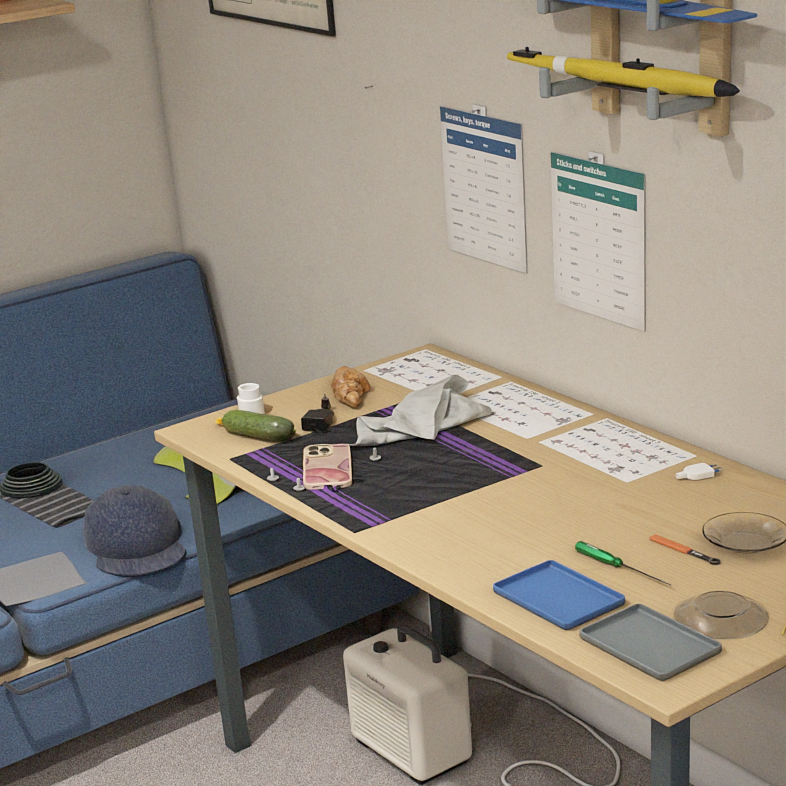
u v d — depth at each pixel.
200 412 3.728
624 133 2.600
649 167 2.582
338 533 2.501
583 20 2.585
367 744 3.145
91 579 3.034
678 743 2.094
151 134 3.723
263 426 2.800
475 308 3.061
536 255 2.871
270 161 3.443
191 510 2.959
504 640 3.350
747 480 2.589
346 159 3.223
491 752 3.140
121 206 3.739
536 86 2.723
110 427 3.704
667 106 2.350
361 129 3.150
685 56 2.445
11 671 2.963
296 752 3.174
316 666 3.453
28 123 3.536
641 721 3.075
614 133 2.617
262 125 3.419
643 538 2.431
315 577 3.322
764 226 2.438
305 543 3.261
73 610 2.982
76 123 3.604
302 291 3.520
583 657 2.142
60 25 3.505
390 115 3.063
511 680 3.365
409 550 2.436
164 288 3.723
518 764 3.093
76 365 3.629
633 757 3.101
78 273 3.731
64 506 3.315
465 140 2.910
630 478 2.616
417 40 2.925
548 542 2.435
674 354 2.684
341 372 2.983
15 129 3.523
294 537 3.239
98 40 3.569
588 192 2.707
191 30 3.510
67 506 3.314
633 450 2.711
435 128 2.971
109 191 3.708
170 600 3.106
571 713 3.244
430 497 2.591
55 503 3.330
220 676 3.110
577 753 3.122
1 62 3.454
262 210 3.535
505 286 2.969
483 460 2.705
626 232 2.669
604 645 2.144
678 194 2.553
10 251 3.611
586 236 2.748
